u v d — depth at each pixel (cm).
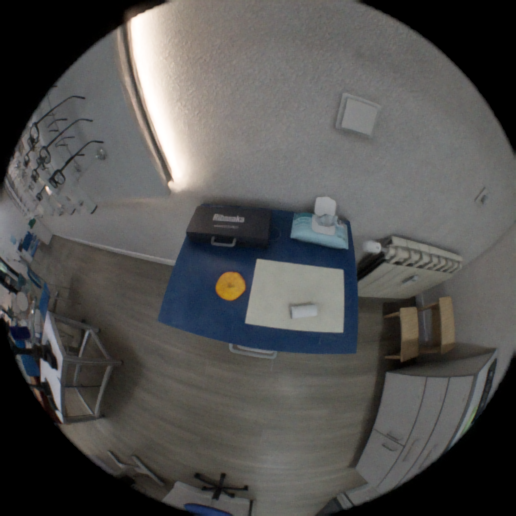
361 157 31.4
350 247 45.2
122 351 88.0
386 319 101.5
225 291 39.3
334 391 79.9
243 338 34.4
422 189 31.6
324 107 23.3
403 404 43.3
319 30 7.2
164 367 87.2
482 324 26.4
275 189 46.9
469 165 15.0
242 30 8.9
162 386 79.4
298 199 48.9
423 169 26.3
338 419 67.6
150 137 28.5
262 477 38.6
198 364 90.9
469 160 13.8
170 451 46.0
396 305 105.9
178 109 25.5
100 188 38.1
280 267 42.6
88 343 83.6
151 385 78.3
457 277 60.9
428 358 67.2
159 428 58.4
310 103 23.2
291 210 53.8
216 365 91.3
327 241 42.6
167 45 8.8
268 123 29.1
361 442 50.6
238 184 47.0
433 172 25.2
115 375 75.5
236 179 45.3
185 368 88.6
